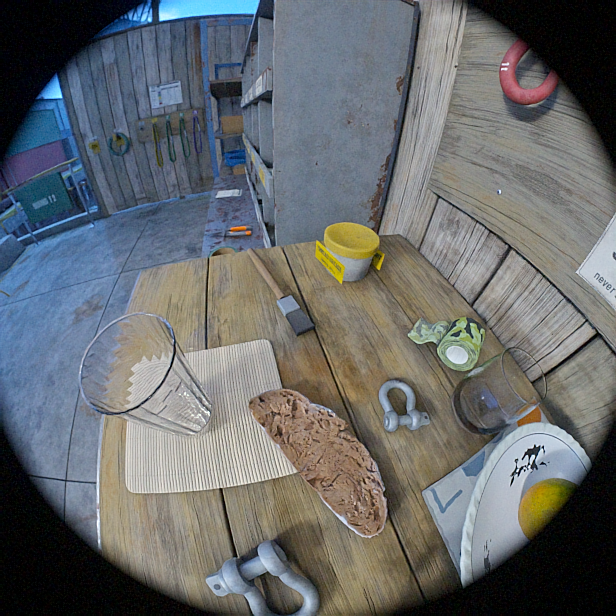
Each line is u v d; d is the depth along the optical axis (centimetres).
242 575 9.0
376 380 25.2
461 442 19.0
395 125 40.8
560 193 15.5
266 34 35.1
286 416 20.4
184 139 237.8
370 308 33.6
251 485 16.4
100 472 13.9
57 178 176.9
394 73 31.8
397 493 15.9
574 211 14.4
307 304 33.6
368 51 27.9
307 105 34.4
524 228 21.7
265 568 9.7
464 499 14.3
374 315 32.6
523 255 22.7
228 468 17.1
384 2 20.2
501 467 13.5
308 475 16.3
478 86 19.9
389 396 23.7
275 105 33.0
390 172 49.7
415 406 22.6
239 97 221.9
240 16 143.0
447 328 28.6
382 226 61.7
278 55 26.2
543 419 18.9
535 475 12.8
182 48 152.2
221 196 115.7
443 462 17.6
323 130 38.9
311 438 18.8
